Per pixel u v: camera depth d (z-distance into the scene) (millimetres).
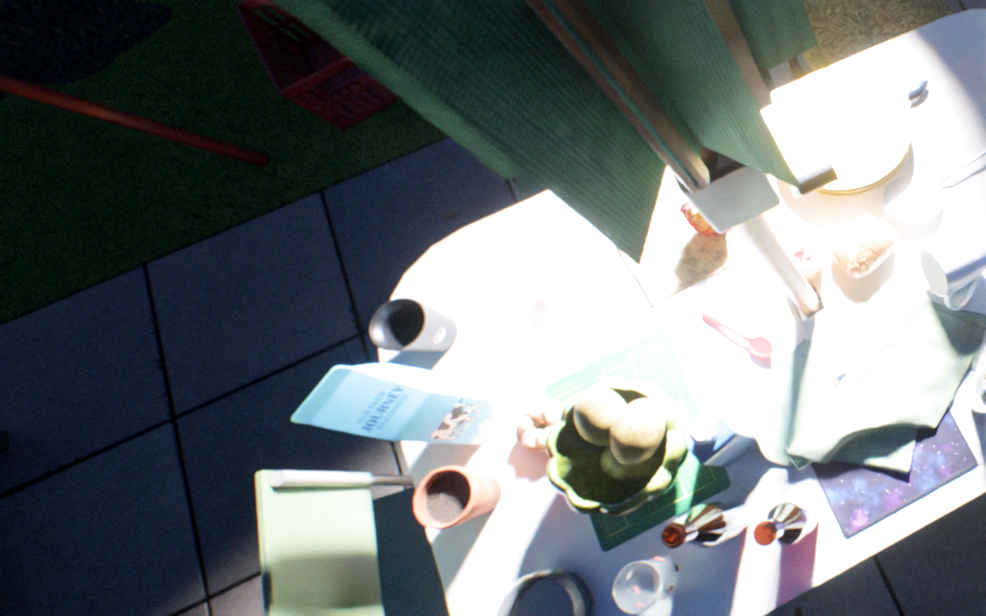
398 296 992
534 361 963
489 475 915
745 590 872
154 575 1539
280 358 1691
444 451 925
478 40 251
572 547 888
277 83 1712
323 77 1730
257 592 1527
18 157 1862
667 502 901
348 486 927
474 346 969
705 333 975
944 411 938
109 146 1872
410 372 812
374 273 1759
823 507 902
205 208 1815
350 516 913
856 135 1034
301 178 1841
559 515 900
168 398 1664
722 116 361
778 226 1023
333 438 1632
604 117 343
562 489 826
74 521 1574
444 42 237
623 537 888
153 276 1757
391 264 1767
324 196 1828
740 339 972
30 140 1878
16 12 2007
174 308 1731
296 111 1905
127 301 1737
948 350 959
